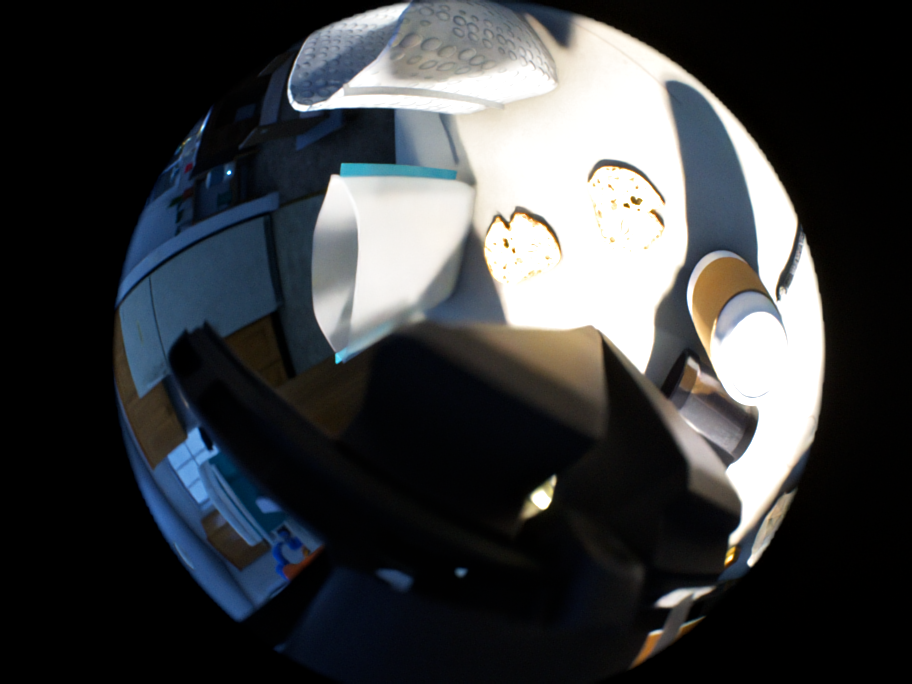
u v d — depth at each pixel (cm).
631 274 20.4
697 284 14.4
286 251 197.7
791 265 10.4
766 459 16.3
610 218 19.1
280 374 254.2
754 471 17.6
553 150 19.3
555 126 18.2
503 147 21.3
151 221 115.8
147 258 93.7
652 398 5.9
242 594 185.6
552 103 17.2
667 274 18.7
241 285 188.1
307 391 126.2
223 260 168.1
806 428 11.3
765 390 8.3
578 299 23.8
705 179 13.5
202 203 175.3
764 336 7.9
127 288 77.5
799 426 12.5
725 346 9.3
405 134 25.2
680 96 10.4
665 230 17.4
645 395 6.0
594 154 17.8
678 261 17.8
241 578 216.6
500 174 22.6
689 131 12.1
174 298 136.4
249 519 81.8
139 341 107.7
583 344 6.9
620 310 22.1
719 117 8.8
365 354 151.7
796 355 12.3
